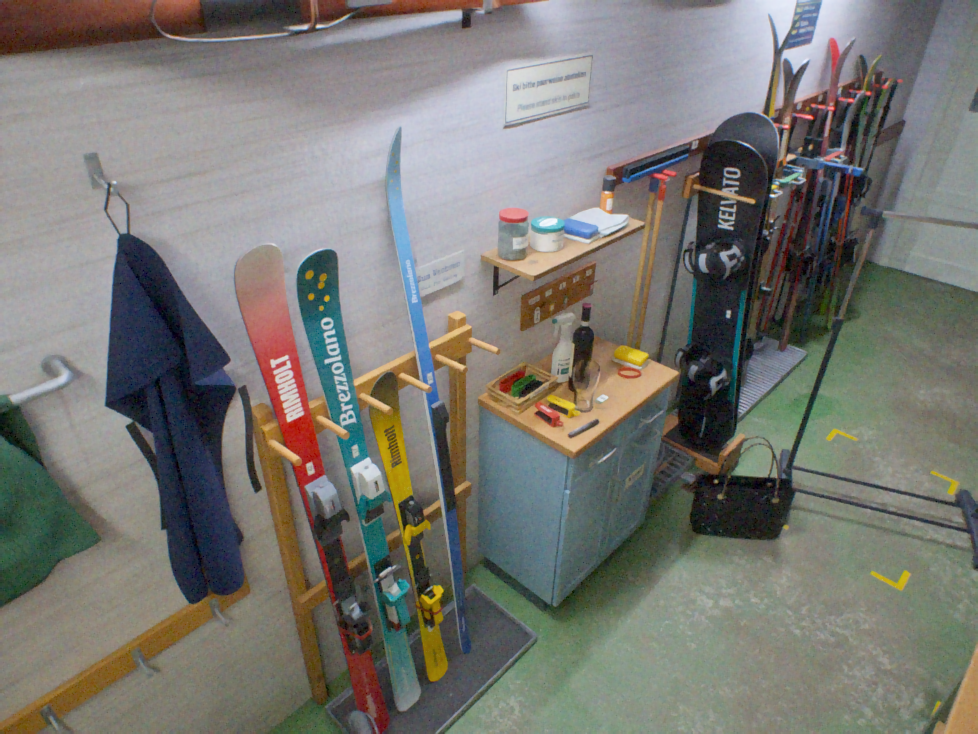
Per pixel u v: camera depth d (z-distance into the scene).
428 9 1.489
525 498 2.373
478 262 2.044
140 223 1.276
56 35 1.015
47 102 1.095
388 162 1.632
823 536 2.959
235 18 1.181
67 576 1.454
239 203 1.406
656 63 2.321
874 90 3.933
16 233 1.135
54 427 1.308
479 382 2.297
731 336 2.985
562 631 2.537
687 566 2.806
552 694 2.329
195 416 1.464
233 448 1.644
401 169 1.685
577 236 2.120
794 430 3.579
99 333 1.301
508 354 2.359
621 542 2.781
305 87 1.412
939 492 3.205
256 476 1.611
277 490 1.745
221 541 1.554
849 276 5.178
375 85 1.534
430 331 2.008
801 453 3.423
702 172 2.789
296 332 1.646
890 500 3.153
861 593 2.709
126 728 1.747
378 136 1.595
